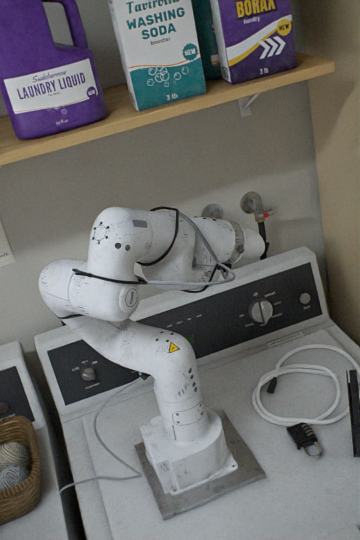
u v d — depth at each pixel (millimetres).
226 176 1503
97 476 1230
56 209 1413
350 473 1117
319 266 1691
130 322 1124
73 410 1447
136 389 1471
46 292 966
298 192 1579
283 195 1570
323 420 1219
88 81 1075
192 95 1131
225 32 1108
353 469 1123
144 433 1178
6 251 1417
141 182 1446
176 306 1463
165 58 1091
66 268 953
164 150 1431
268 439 1223
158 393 1093
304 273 1523
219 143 1463
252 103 1447
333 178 1474
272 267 1506
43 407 1483
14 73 1037
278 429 1241
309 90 1450
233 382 1387
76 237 1454
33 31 1014
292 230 1620
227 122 1448
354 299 1571
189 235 1018
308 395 1307
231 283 1486
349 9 1192
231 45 1120
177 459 1106
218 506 1110
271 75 1159
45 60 1037
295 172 1553
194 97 1130
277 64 1156
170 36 1078
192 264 1089
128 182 1437
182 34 1082
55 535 1156
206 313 1481
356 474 1112
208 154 1466
